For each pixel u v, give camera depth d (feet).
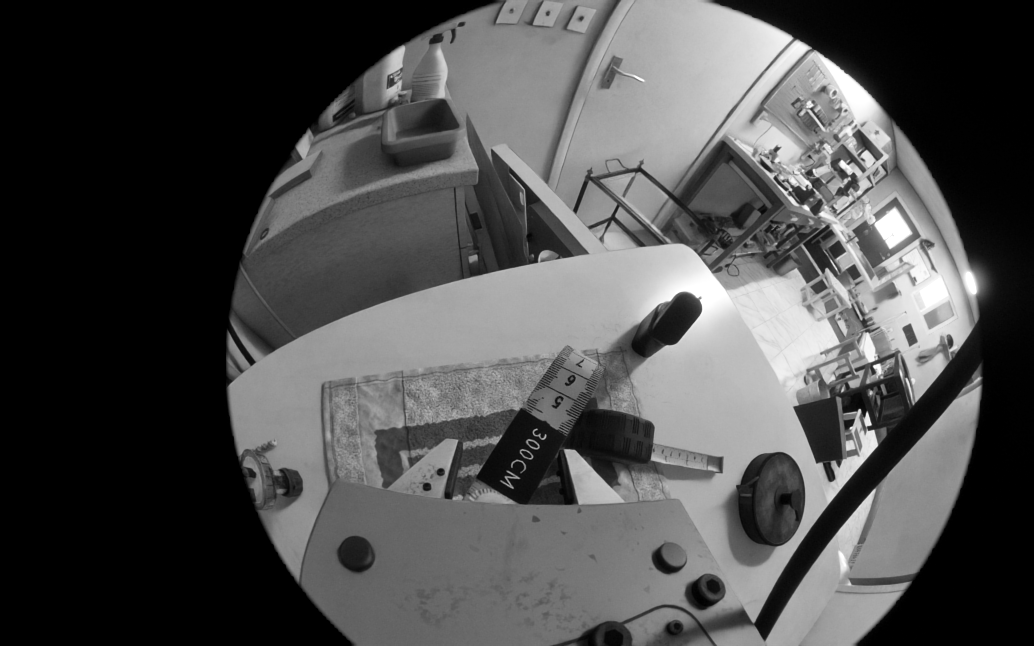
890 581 0.625
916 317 9.395
